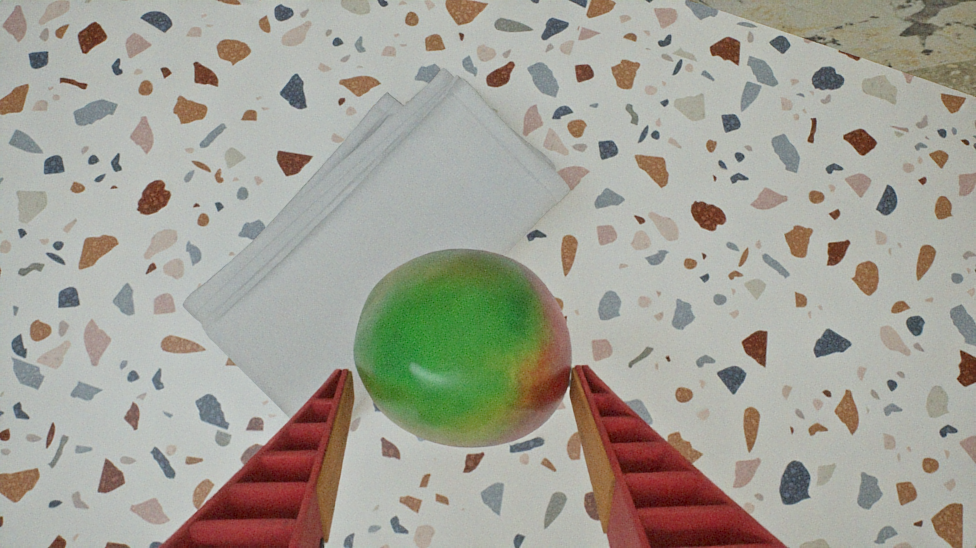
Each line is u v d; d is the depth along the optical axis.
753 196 0.456
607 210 0.448
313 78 0.458
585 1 0.483
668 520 0.135
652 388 0.422
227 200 0.435
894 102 0.478
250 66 0.457
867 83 0.480
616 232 0.444
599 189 0.451
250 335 0.386
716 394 0.424
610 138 0.459
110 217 0.428
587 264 0.438
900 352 0.436
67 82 0.448
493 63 0.467
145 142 0.441
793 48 0.483
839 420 0.424
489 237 0.375
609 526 0.151
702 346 0.430
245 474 0.145
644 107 0.466
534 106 0.462
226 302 0.389
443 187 0.381
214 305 0.394
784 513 0.409
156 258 0.424
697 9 0.486
